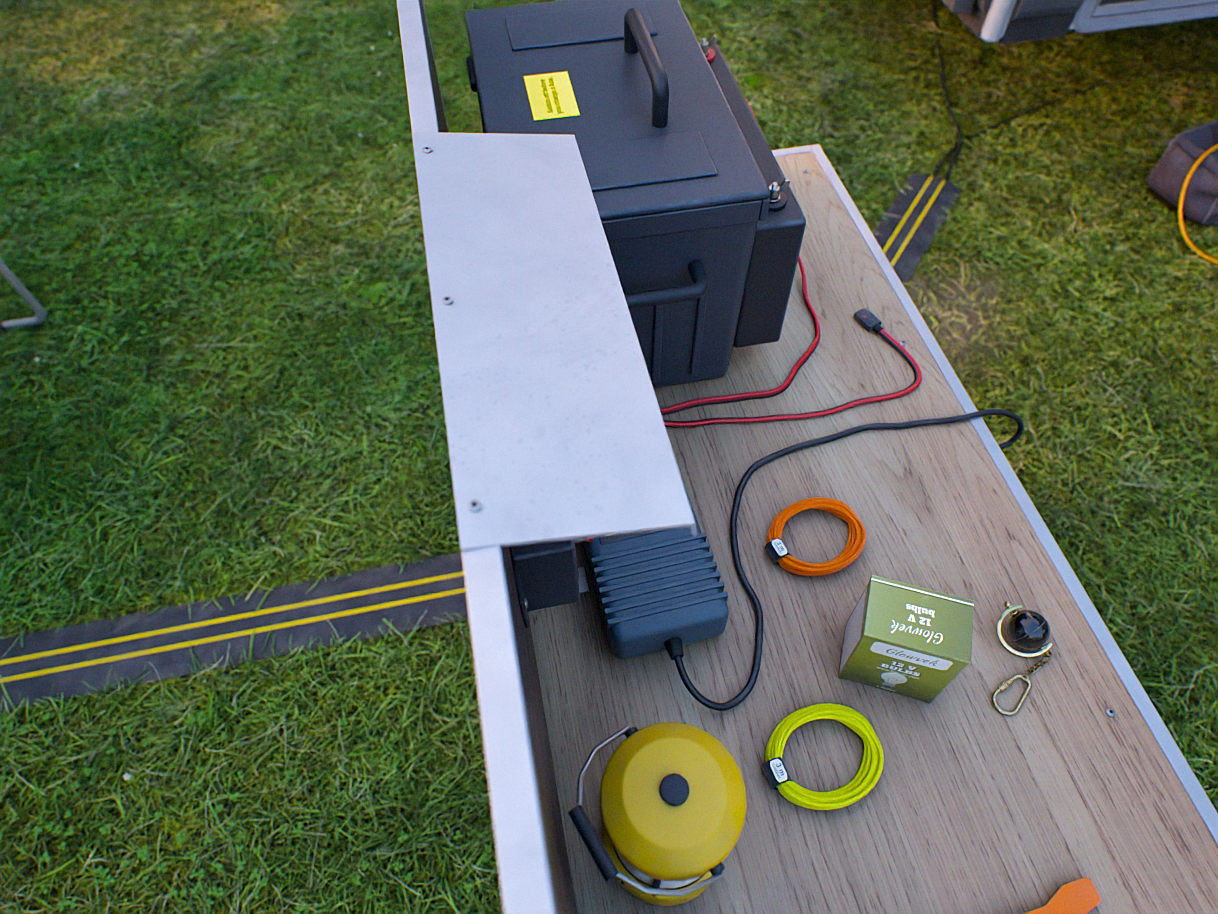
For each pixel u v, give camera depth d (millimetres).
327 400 1754
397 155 2276
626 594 645
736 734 634
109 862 1249
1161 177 2113
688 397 828
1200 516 1596
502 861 280
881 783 613
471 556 348
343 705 1379
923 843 589
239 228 2104
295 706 1376
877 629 587
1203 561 1535
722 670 663
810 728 636
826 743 630
